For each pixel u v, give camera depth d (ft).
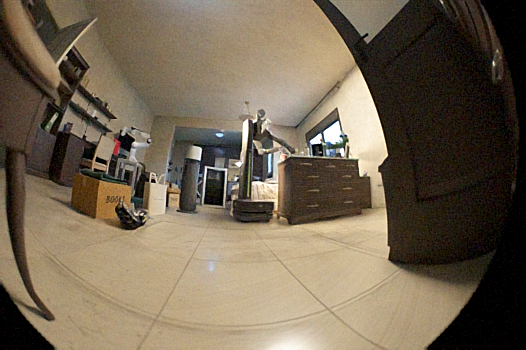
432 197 0.723
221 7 5.752
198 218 5.192
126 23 5.724
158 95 13.119
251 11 5.938
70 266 0.504
